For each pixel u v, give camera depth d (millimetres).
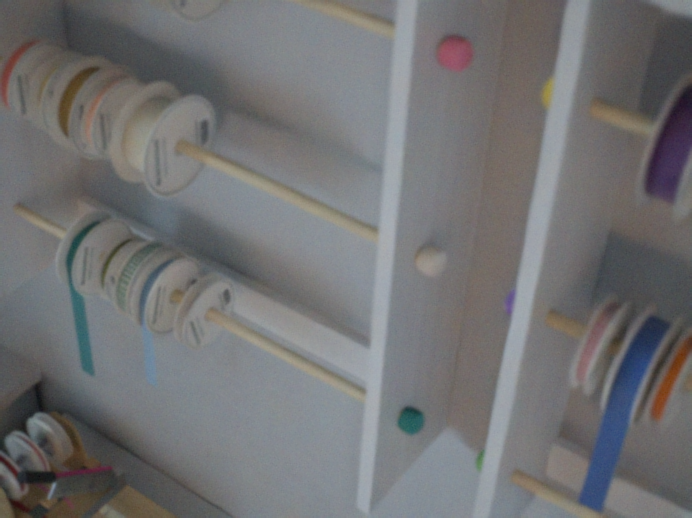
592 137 825
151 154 1057
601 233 959
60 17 1258
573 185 833
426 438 1200
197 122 1098
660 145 738
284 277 1273
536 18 912
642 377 854
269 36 1096
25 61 1138
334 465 1407
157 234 1364
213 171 1250
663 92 879
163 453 1649
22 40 1148
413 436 1161
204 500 1644
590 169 854
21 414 1757
